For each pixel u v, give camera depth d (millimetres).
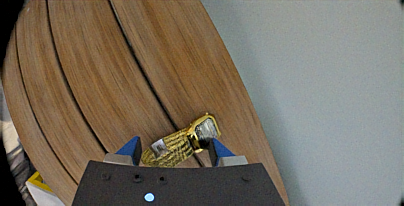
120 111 143
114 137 145
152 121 153
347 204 117
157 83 148
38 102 109
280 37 128
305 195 247
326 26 76
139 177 75
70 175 137
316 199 203
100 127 140
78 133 133
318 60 100
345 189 118
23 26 74
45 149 118
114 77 136
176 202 69
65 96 122
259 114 289
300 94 145
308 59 111
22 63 88
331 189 149
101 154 144
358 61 65
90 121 135
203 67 156
